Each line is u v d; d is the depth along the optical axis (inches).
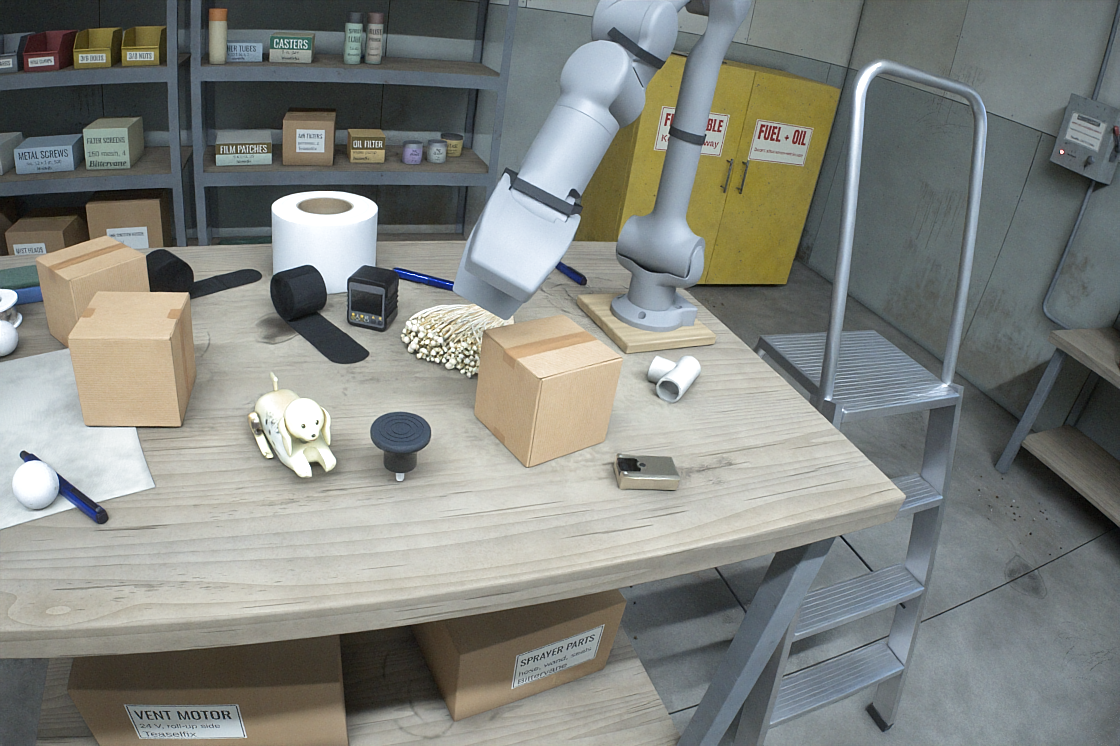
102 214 91.91
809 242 158.75
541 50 117.88
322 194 38.96
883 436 96.70
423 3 106.84
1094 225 91.49
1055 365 82.69
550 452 26.84
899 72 37.01
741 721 47.00
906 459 91.99
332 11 102.51
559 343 27.03
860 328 131.68
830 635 62.39
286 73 89.78
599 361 26.29
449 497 24.46
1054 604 67.88
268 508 22.40
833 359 40.29
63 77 78.12
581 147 23.97
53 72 77.21
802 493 27.40
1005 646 61.97
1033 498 86.88
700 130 33.22
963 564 73.24
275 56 92.15
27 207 99.01
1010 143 105.03
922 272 127.38
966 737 51.94
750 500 26.61
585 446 28.04
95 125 88.37
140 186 89.93
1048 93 96.22
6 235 87.69
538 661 41.97
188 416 25.91
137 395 23.85
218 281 36.42
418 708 42.00
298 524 22.02
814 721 53.40
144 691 31.40
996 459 95.07
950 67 114.94
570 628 41.61
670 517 25.16
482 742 40.51
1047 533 79.90
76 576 18.07
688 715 53.21
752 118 118.71
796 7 129.00
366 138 103.63
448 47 112.22
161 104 100.01
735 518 25.54
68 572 18.11
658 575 24.07
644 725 43.11
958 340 44.73
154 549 19.76
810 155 127.23
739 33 128.28
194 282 35.93
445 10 108.67
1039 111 98.48
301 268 33.59
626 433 29.58
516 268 22.51
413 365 31.92
